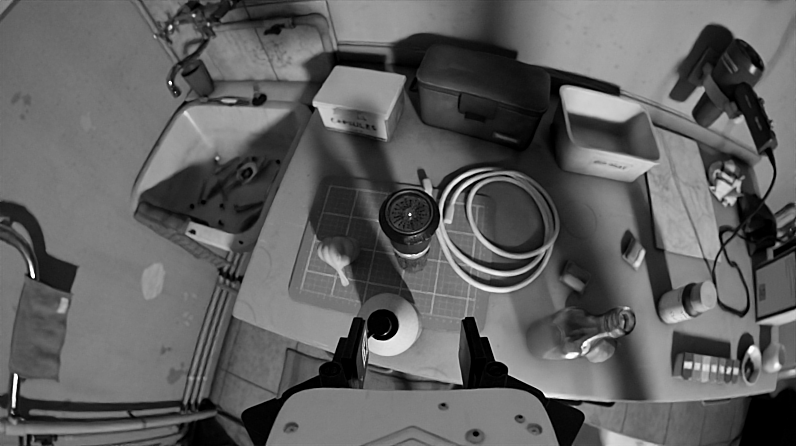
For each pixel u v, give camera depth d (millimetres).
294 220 528
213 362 1229
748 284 379
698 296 309
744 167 486
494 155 547
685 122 506
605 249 458
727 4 251
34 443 326
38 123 396
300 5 564
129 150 696
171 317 958
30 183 404
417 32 586
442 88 477
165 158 779
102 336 649
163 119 795
